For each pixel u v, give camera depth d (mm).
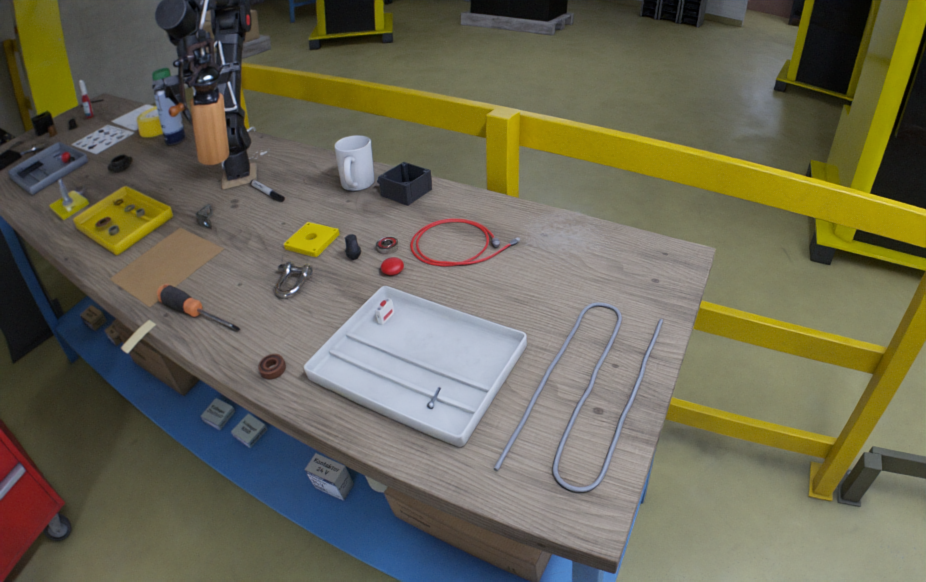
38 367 1141
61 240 664
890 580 1355
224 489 1152
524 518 540
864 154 2484
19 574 609
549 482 585
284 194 955
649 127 3883
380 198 1006
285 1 6557
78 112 1110
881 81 2357
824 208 1152
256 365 609
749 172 1147
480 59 4742
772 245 2806
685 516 1472
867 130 2466
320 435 556
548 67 4776
